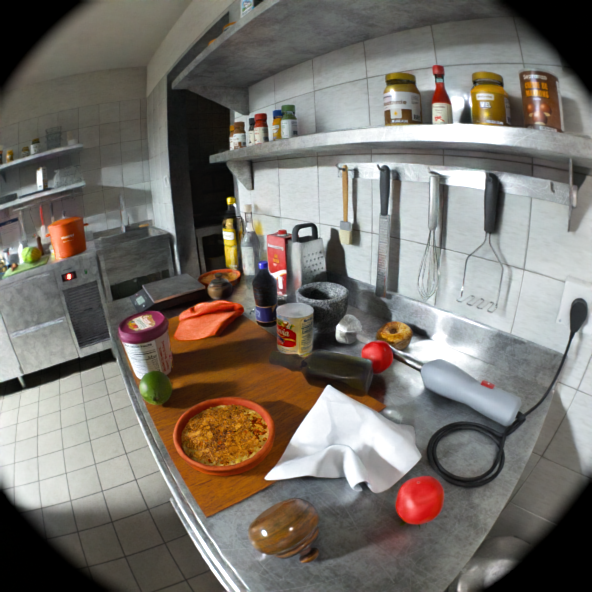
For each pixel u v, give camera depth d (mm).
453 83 488
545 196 414
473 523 263
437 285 641
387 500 331
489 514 267
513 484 297
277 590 220
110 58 1758
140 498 1111
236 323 830
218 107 2775
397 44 547
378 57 601
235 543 281
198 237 2359
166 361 607
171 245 2375
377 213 764
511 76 382
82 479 1133
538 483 485
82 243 1916
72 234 1807
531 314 494
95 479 1157
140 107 2306
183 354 690
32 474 1046
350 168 785
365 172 750
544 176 406
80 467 1205
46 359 1806
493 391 426
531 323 496
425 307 695
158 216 2553
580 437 397
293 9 447
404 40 528
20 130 1636
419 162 625
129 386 574
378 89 639
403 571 227
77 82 1831
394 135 489
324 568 247
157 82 1970
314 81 789
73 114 1928
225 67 783
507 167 465
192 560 846
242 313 893
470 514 278
